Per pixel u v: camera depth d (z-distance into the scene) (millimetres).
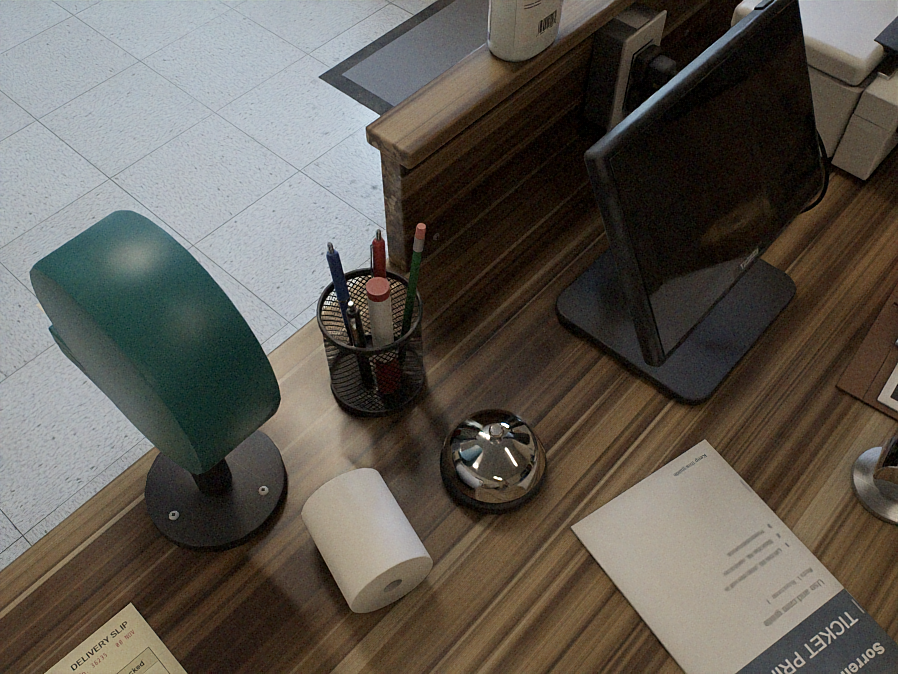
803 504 686
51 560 661
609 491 694
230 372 475
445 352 773
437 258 837
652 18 846
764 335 783
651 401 743
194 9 2369
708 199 650
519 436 670
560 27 773
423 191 764
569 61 835
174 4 2384
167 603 641
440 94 719
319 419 733
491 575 654
